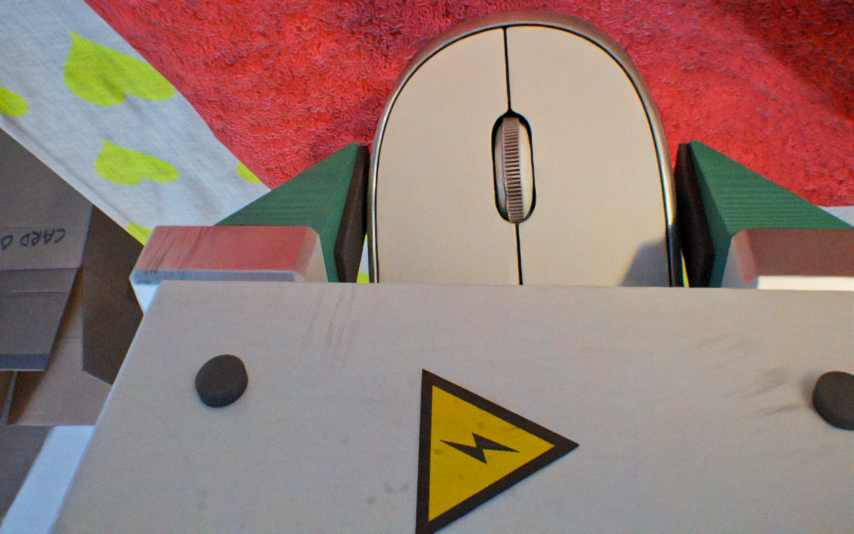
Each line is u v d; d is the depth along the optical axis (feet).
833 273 0.338
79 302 5.342
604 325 0.303
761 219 0.393
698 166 0.449
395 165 0.464
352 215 0.455
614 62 0.445
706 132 0.714
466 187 0.450
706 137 0.717
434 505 0.255
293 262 0.371
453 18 0.619
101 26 0.936
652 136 0.486
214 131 0.667
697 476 0.256
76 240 4.214
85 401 5.097
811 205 0.401
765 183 0.424
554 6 0.621
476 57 0.457
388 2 0.589
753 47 0.623
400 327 0.311
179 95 1.053
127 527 0.259
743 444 0.262
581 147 0.440
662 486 0.254
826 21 0.564
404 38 0.623
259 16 0.553
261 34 0.571
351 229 0.452
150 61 0.596
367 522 0.254
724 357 0.288
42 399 5.167
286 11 0.558
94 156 1.213
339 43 0.607
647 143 0.438
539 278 0.441
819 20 0.567
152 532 0.257
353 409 0.285
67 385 5.163
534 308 0.312
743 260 0.352
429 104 0.461
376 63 0.636
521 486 0.258
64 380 5.180
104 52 0.980
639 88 0.442
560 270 0.439
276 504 0.261
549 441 0.268
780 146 0.696
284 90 0.628
